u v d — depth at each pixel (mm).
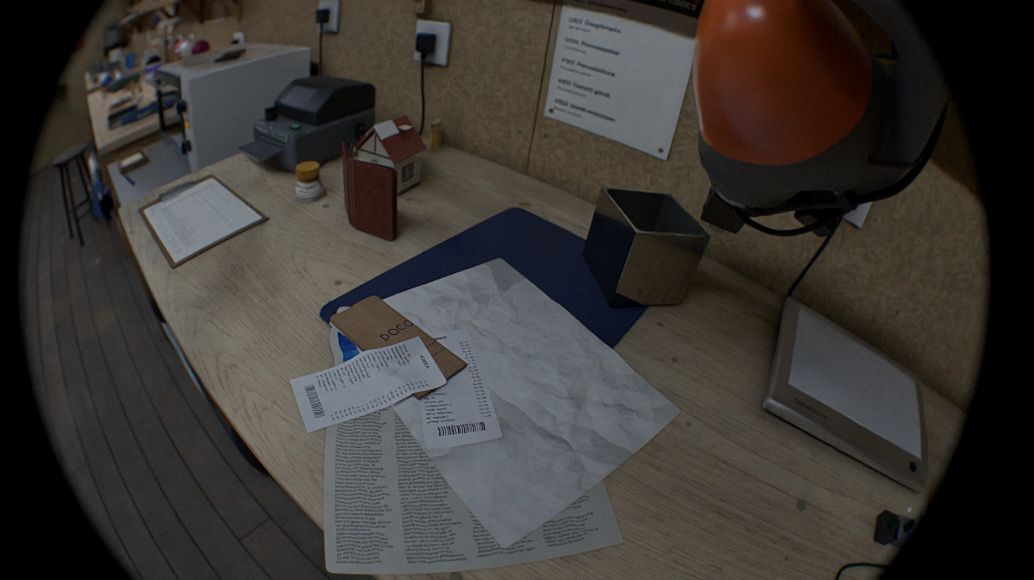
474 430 346
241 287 446
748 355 461
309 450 310
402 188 649
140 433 1030
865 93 156
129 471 900
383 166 502
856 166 185
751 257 583
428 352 401
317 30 914
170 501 888
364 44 845
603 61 585
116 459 908
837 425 349
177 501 899
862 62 153
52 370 1037
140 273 1131
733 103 201
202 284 437
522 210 651
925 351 424
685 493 316
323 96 658
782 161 208
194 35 1422
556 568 259
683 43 502
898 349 460
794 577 234
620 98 599
